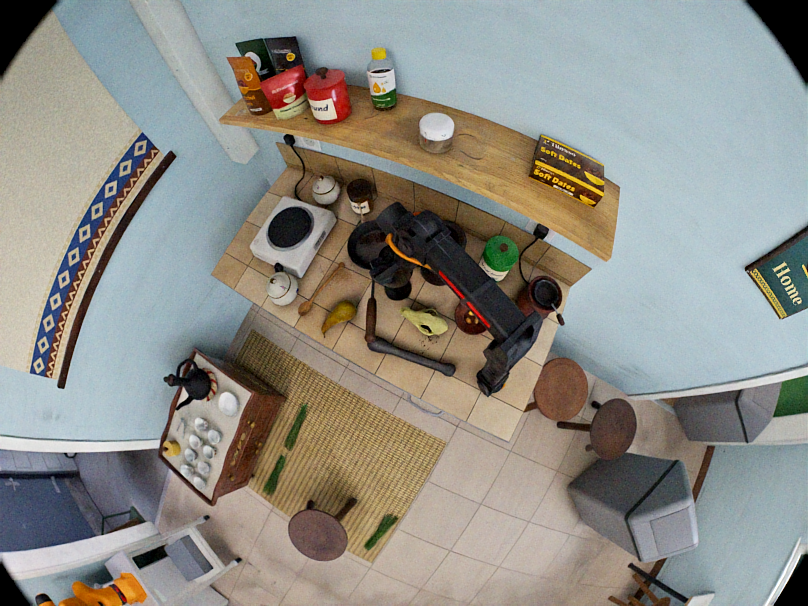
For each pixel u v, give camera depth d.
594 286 0.846
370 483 1.452
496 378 0.641
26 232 0.302
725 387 0.694
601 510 0.992
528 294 0.802
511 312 0.454
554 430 1.467
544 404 1.203
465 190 0.799
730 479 0.878
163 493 1.435
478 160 0.497
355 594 1.262
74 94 0.251
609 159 0.440
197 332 1.358
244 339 1.692
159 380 1.173
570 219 0.459
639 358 1.039
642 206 0.477
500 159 0.497
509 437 0.820
